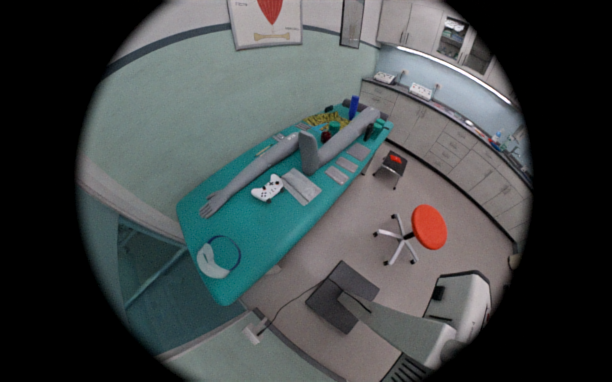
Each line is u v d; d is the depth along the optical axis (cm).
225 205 58.1
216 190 63.3
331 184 65.0
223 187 64.4
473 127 98.8
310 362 47.3
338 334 65.3
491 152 75.2
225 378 14.5
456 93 101.5
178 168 61.4
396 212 126.9
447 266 83.4
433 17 48.2
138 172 41.3
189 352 15.7
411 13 60.8
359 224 121.6
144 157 41.6
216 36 35.6
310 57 82.3
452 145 117.8
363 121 82.8
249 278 40.5
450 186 145.5
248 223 53.2
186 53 32.0
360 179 154.5
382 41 112.6
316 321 73.0
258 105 81.6
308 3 46.1
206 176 81.0
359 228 119.2
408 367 7.6
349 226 120.9
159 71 28.1
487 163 84.6
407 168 166.5
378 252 104.1
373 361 46.2
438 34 59.5
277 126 107.0
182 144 56.9
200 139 64.4
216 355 21.6
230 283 38.3
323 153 67.0
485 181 94.3
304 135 48.6
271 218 54.7
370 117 86.1
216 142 74.2
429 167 167.0
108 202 25.4
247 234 50.3
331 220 125.2
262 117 90.4
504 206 74.5
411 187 146.2
